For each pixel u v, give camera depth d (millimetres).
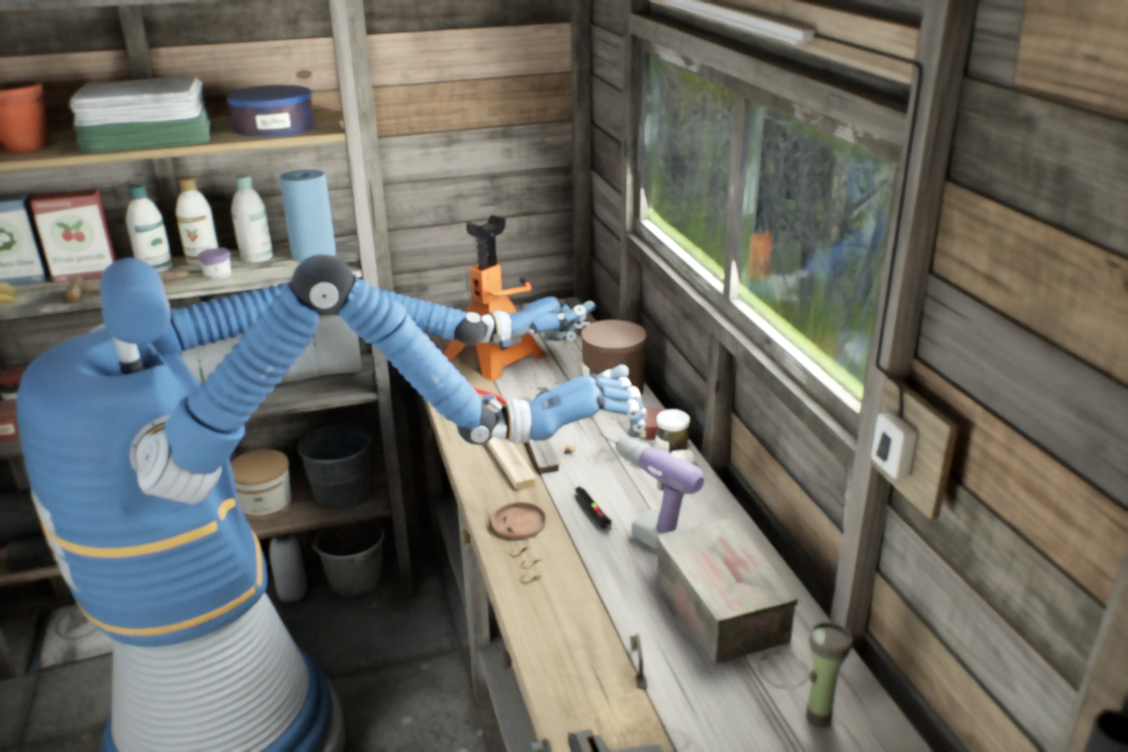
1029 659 1291
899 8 1357
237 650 2157
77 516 1823
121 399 1780
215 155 2577
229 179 2620
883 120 1351
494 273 2534
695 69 1985
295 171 2539
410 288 2911
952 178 1308
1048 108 1116
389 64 2601
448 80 2667
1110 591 1143
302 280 1632
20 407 1835
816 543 1839
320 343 2682
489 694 2620
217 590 1993
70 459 1776
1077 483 1159
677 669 1621
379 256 2788
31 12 2312
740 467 2137
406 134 2701
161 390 1829
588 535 1949
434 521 3173
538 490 2091
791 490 1898
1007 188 1208
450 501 3113
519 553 1901
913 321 1408
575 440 2271
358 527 3143
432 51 2615
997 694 1380
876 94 1413
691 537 1775
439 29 2600
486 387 2509
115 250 2623
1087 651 1190
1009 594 1319
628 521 1988
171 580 1918
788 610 1631
